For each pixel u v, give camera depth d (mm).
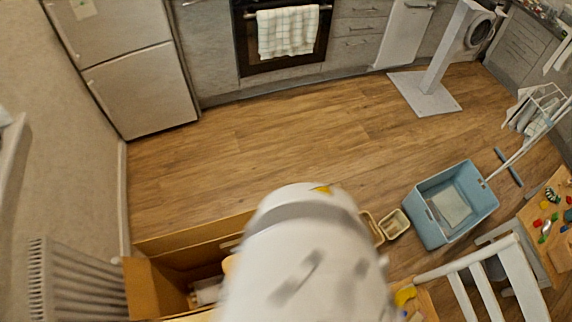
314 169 1493
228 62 1439
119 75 1126
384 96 1897
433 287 1095
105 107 1175
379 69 2087
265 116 1717
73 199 800
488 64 2322
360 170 1500
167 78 1279
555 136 1710
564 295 935
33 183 575
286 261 85
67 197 761
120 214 1178
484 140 1698
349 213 127
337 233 104
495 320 425
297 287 72
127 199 1303
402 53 1886
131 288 670
